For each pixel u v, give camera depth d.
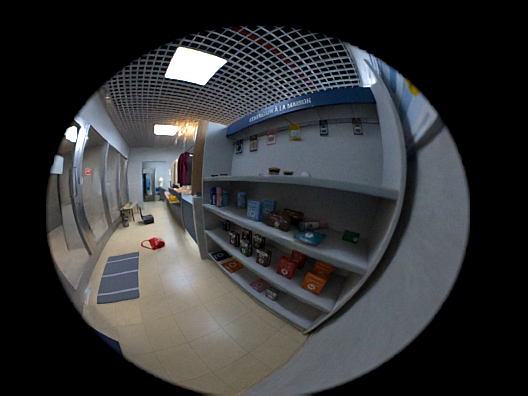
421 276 0.060
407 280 0.097
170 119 1.570
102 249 0.871
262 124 0.881
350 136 0.462
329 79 0.770
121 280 0.619
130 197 2.982
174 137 2.649
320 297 0.473
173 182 2.480
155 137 2.285
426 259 0.067
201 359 0.226
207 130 0.952
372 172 0.438
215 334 0.475
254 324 0.613
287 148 0.781
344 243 0.479
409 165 0.180
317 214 0.725
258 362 0.266
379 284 0.218
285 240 0.530
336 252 0.406
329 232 0.617
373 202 0.465
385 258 0.276
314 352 0.188
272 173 0.590
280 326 0.591
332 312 0.358
